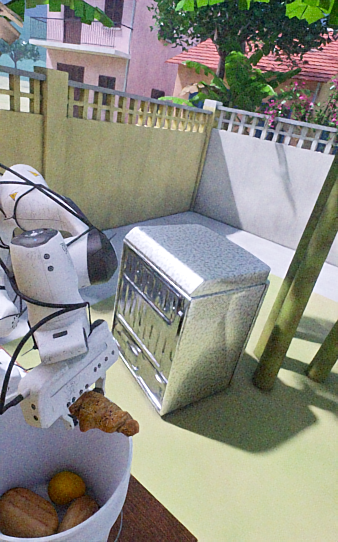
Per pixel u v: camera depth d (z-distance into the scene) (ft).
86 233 1.937
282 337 7.191
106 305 9.765
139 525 2.720
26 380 1.602
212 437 6.449
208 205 19.932
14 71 9.319
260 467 6.073
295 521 5.347
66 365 1.671
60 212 2.265
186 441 6.267
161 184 17.196
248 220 18.662
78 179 12.772
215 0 8.689
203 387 6.913
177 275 5.647
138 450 5.929
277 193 17.316
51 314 1.513
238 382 7.927
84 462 2.722
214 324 6.007
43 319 1.478
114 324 7.998
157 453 5.945
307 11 9.962
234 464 6.031
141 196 16.285
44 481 2.831
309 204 16.522
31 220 2.319
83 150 12.402
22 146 10.474
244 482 5.766
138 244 6.597
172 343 6.017
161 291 6.040
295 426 7.065
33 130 10.546
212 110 18.057
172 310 5.809
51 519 2.418
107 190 14.258
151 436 6.224
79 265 1.865
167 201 18.287
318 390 8.195
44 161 11.210
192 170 19.028
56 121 10.857
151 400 6.764
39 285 1.547
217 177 19.105
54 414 1.627
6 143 10.040
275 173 17.111
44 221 2.331
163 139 15.839
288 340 7.215
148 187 16.434
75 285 1.675
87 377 1.839
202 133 18.288
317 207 7.101
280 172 16.950
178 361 5.942
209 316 5.800
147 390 6.893
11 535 2.340
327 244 6.227
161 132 15.515
